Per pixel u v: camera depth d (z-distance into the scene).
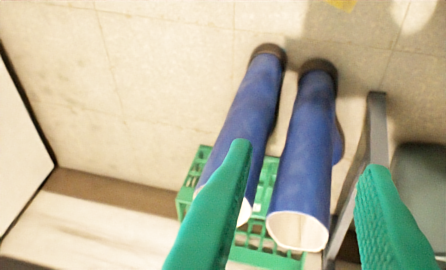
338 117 0.822
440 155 0.778
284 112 0.851
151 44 0.814
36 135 1.096
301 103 0.652
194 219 0.094
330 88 0.686
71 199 1.177
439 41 0.652
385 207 0.108
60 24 0.841
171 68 0.846
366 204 0.123
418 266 0.088
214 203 0.101
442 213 0.672
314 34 0.702
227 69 0.808
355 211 0.136
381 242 0.103
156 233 1.092
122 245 1.066
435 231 0.646
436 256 0.605
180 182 1.152
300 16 0.685
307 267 1.021
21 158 1.052
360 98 0.774
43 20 0.845
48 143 1.185
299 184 0.508
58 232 1.095
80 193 1.182
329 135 0.605
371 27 0.666
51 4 0.809
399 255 0.091
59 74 0.954
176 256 0.083
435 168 0.753
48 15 0.831
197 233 0.090
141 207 1.145
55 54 0.909
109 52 0.861
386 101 0.764
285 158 0.560
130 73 0.889
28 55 0.935
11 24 0.877
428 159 0.773
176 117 0.954
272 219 0.563
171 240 1.076
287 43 0.729
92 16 0.803
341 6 0.653
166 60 0.834
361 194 0.133
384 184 0.119
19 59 0.953
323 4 0.660
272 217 0.564
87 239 1.079
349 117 0.815
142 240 1.077
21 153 1.049
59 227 1.107
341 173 0.942
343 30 0.683
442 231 0.644
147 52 0.832
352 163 0.908
